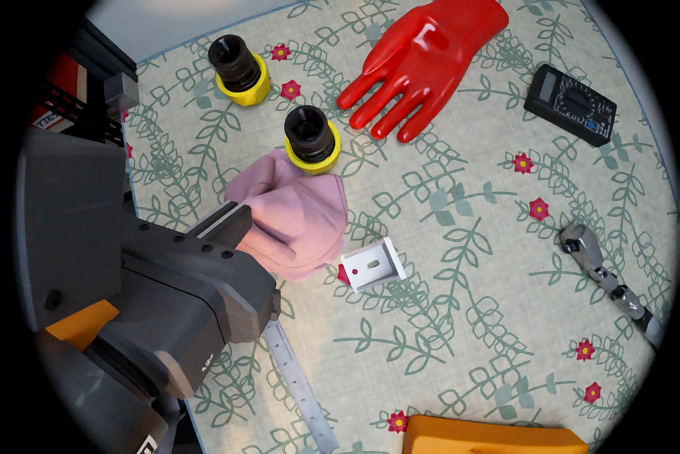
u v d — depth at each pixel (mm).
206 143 397
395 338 360
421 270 367
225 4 380
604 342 347
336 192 367
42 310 60
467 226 371
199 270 139
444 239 370
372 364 357
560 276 359
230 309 145
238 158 393
